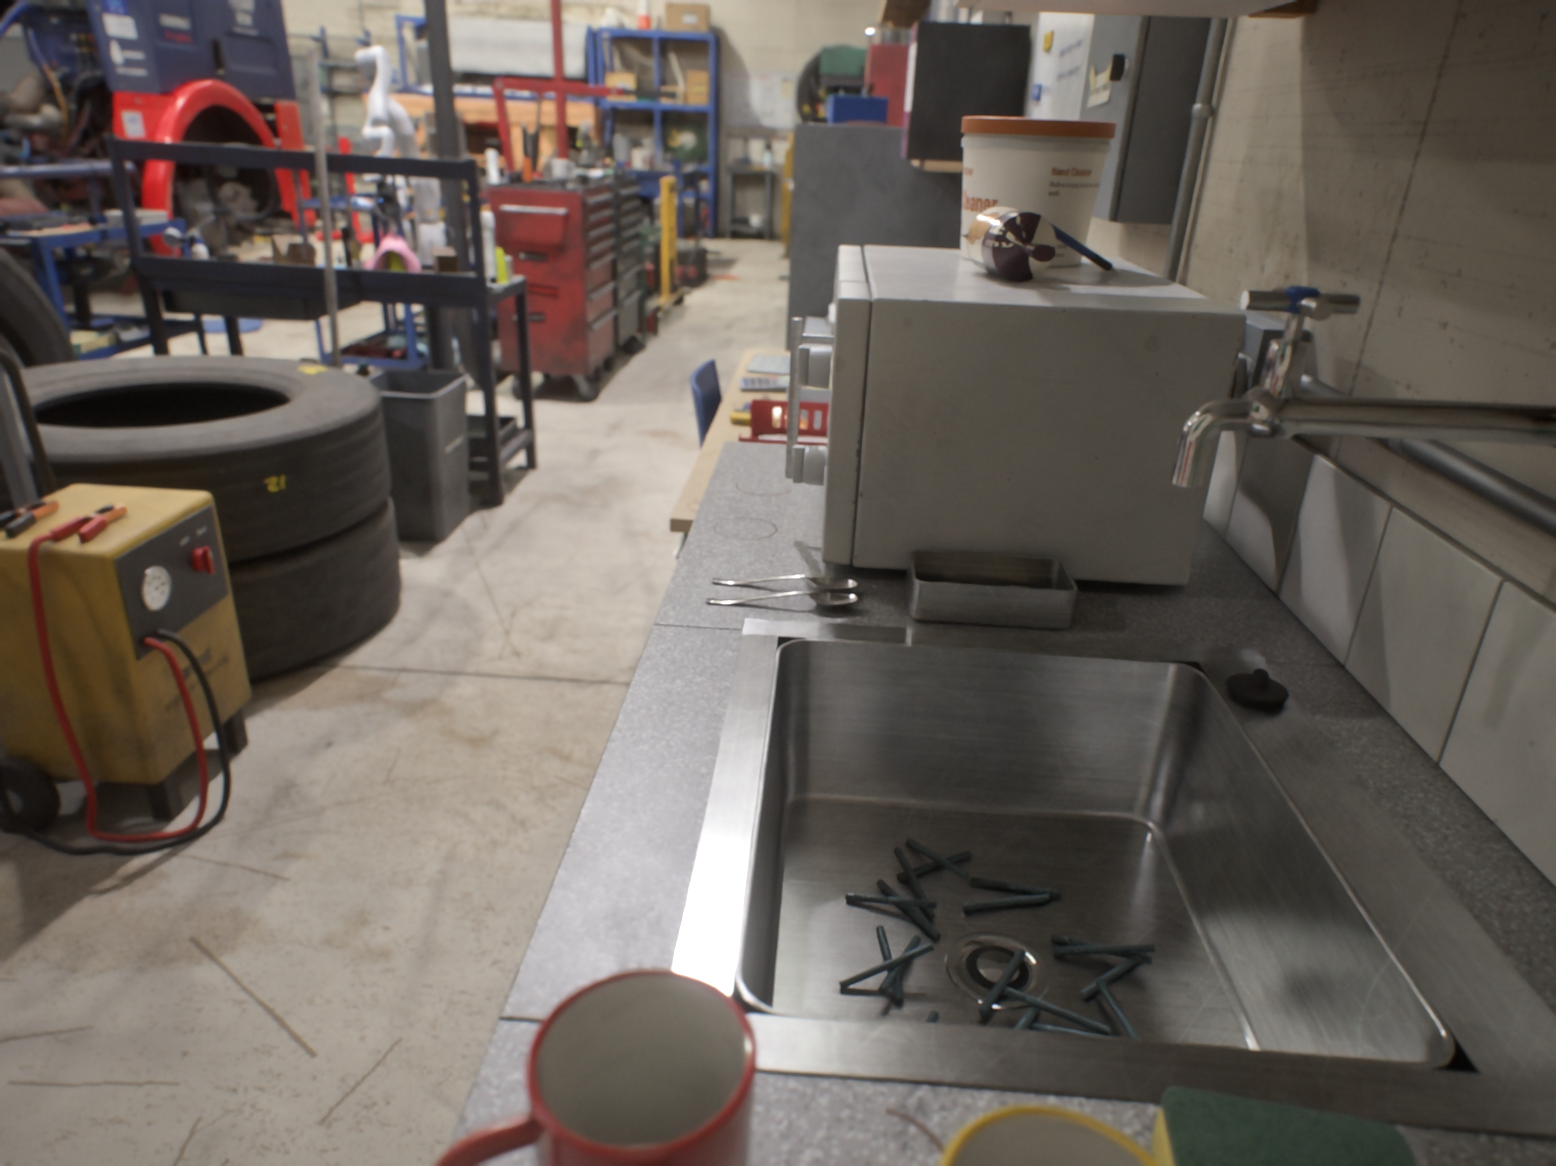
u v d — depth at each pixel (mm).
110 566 1818
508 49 12258
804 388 2386
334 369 2951
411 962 1741
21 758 1976
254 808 2104
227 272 3496
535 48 12240
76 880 1895
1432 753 757
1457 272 782
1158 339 911
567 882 594
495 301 3597
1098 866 872
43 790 1960
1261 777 740
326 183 3341
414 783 2202
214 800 2123
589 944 551
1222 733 812
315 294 3517
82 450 2204
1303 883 669
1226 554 1125
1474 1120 477
